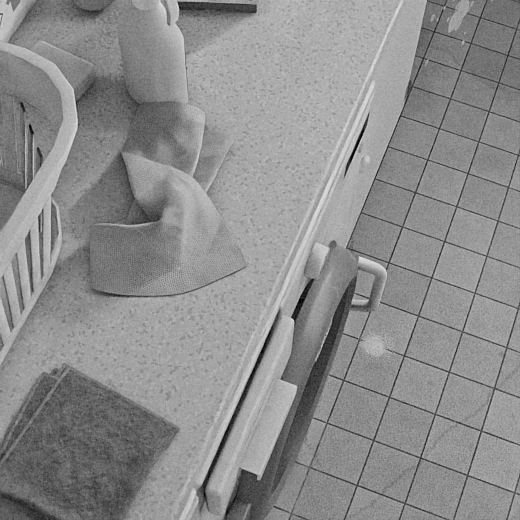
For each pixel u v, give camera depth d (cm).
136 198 110.6
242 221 112.5
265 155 117.2
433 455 191.7
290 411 128.4
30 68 96.2
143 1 104.8
